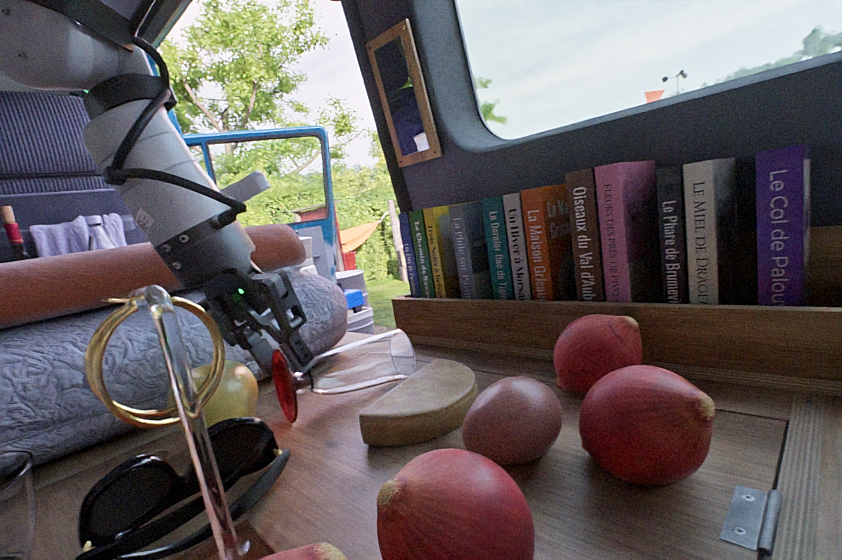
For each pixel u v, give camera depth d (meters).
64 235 1.220
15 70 0.306
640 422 0.234
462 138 0.673
